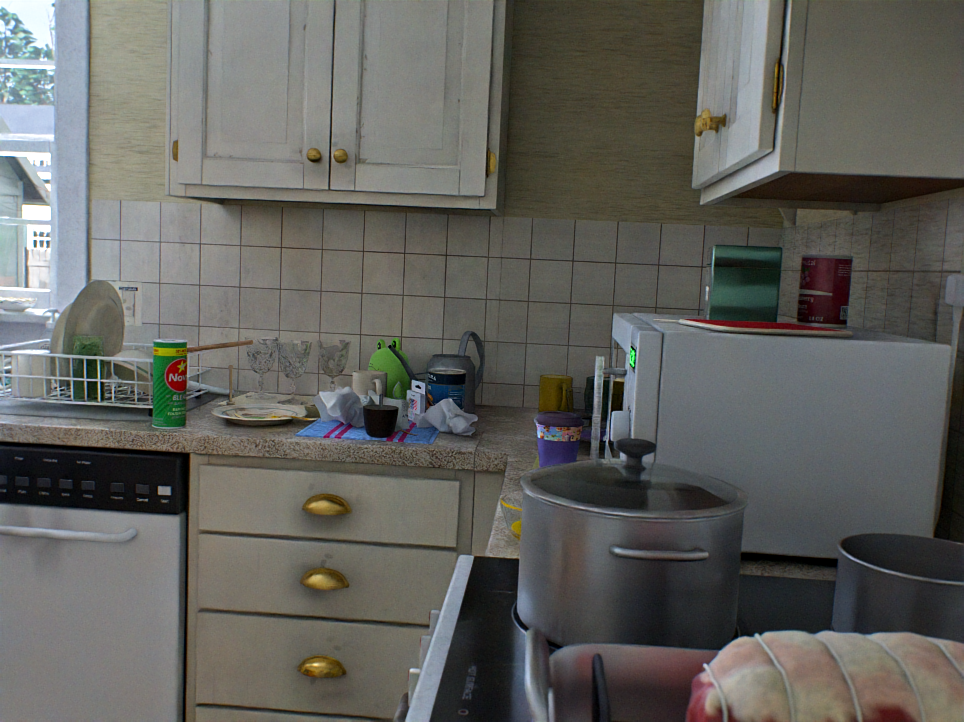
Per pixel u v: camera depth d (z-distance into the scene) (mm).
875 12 1082
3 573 1949
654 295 2406
